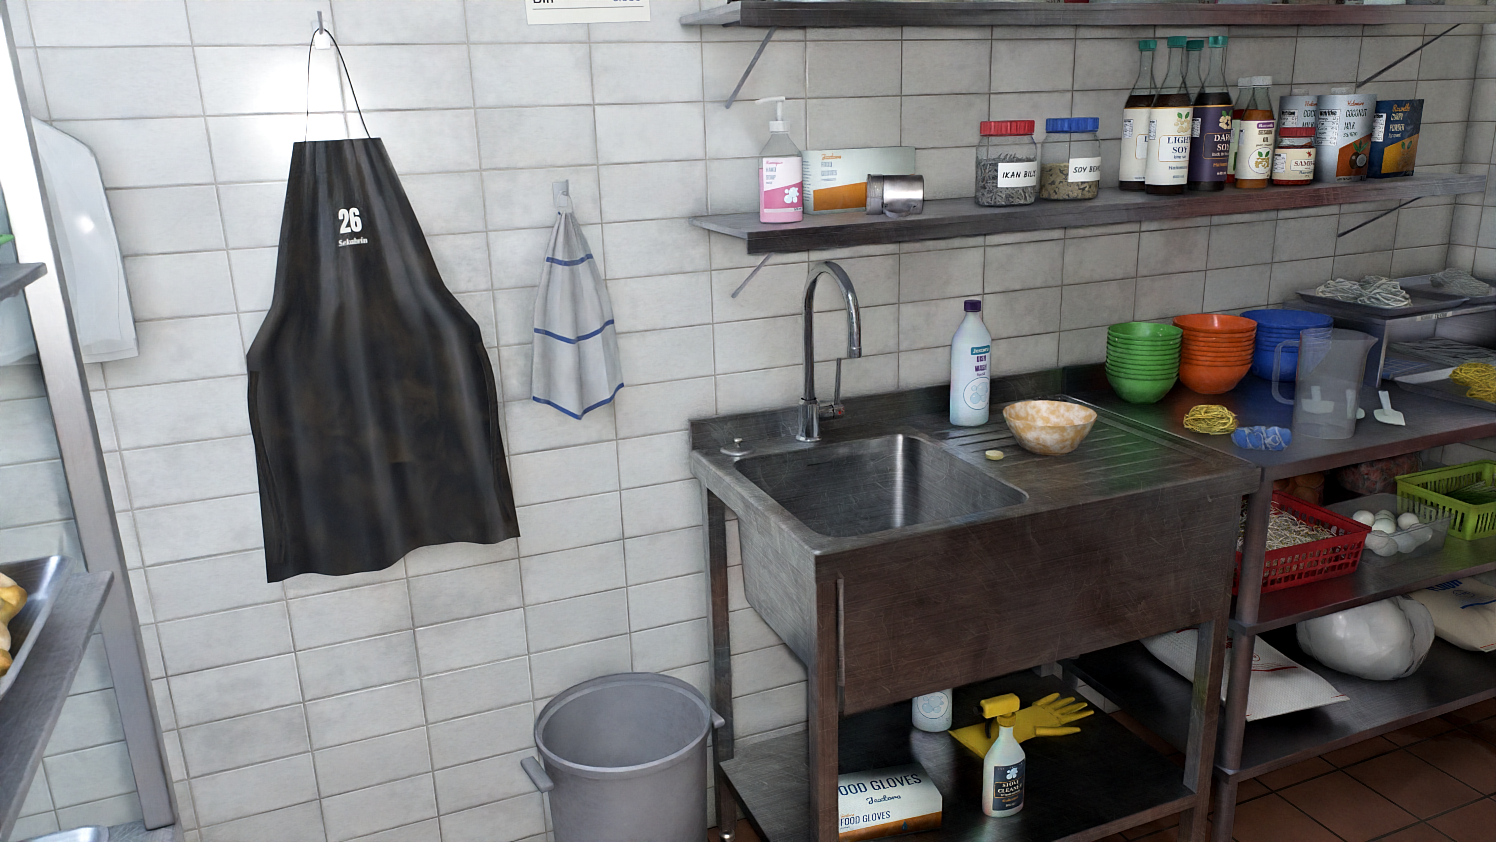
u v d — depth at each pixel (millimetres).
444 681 1964
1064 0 1967
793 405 2077
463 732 2004
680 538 2074
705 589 2091
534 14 1728
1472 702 2285
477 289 1806
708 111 1879
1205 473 1806
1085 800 2015
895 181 1809
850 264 2063
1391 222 2592
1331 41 2376
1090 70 2157
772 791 2071
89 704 1740
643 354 1949
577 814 1817
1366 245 2580
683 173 1891
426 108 1704
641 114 1836
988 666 1721
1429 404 2168
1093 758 2142
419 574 1894
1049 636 1755
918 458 2058
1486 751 2454
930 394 2188
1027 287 2234
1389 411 2096
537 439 1913
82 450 861
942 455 1977
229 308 1669
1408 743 2493
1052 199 2030
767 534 1698
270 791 1892
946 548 1619
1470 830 2196
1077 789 2048
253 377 1650
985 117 2093
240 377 1701
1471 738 2505
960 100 2063
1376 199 2159
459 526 1840
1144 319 2376
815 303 2055
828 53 1936
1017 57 2086
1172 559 1818
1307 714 2225
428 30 1676
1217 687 1970
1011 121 1869
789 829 1961
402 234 1679
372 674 1908
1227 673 2240
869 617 1605
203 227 1627
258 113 1616
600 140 1821
